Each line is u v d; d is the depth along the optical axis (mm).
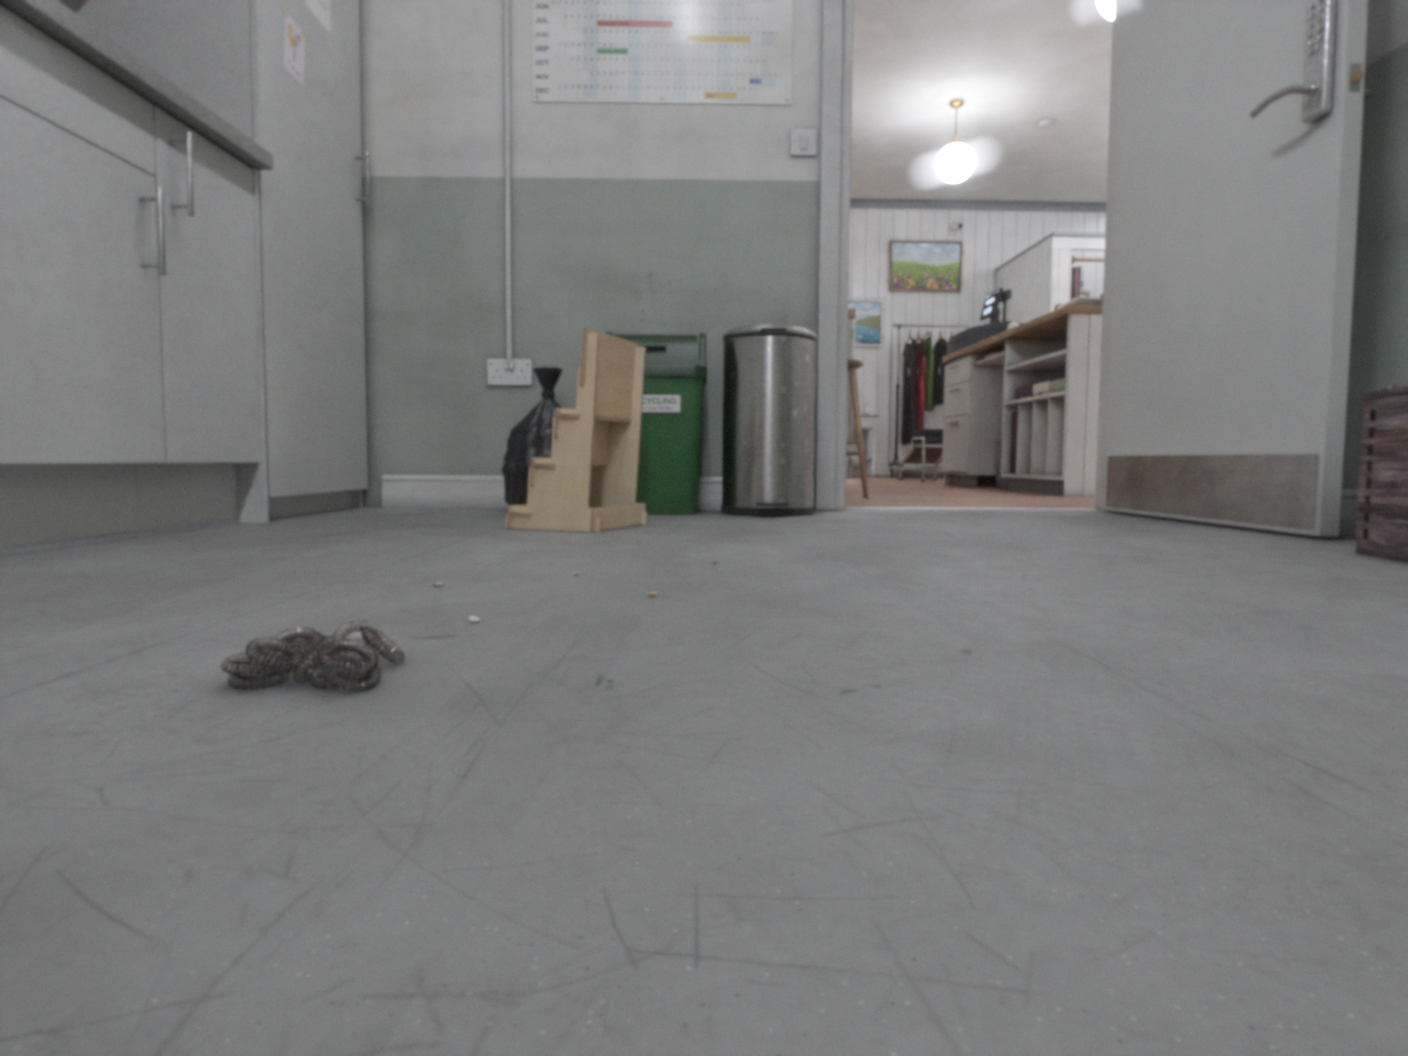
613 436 2000
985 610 869
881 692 558
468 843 334
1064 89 5470
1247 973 250
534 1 2490
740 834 344
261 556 1293
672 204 2544
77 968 248
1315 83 1683
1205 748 450
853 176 7210
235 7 1897
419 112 2512
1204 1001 237
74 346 1351
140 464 1608
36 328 1271
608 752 440
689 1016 231
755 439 2295
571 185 2536
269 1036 220
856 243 7905
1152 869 315
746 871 313
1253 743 459
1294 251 1779
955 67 5184
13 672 588
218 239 1759
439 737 461
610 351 1848
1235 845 335
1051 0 4409
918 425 7615
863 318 7930
